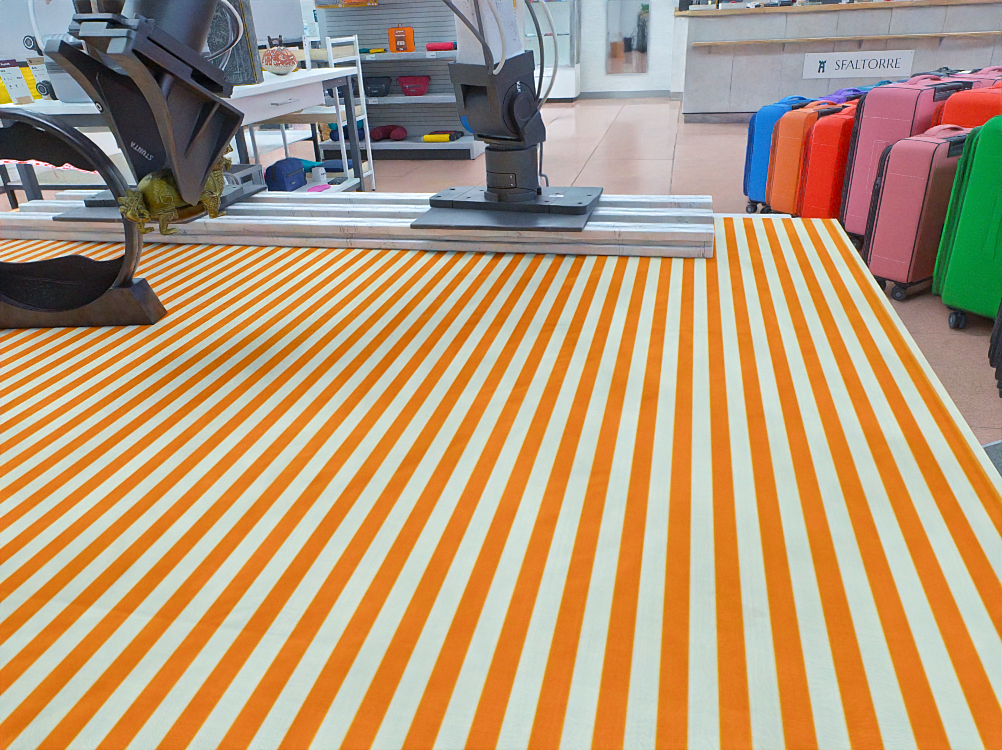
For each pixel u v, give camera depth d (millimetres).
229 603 348
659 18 8257
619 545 373
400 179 4921
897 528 375
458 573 359
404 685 301
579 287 720
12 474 458
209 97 537
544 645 316
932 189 2386
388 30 5267
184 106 539
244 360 598
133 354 619
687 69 6398
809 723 277
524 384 538
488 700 292
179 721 290
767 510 393
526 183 853
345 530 393
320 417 507
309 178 4156
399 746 276
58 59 524
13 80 2709
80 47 675
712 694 290
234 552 381
